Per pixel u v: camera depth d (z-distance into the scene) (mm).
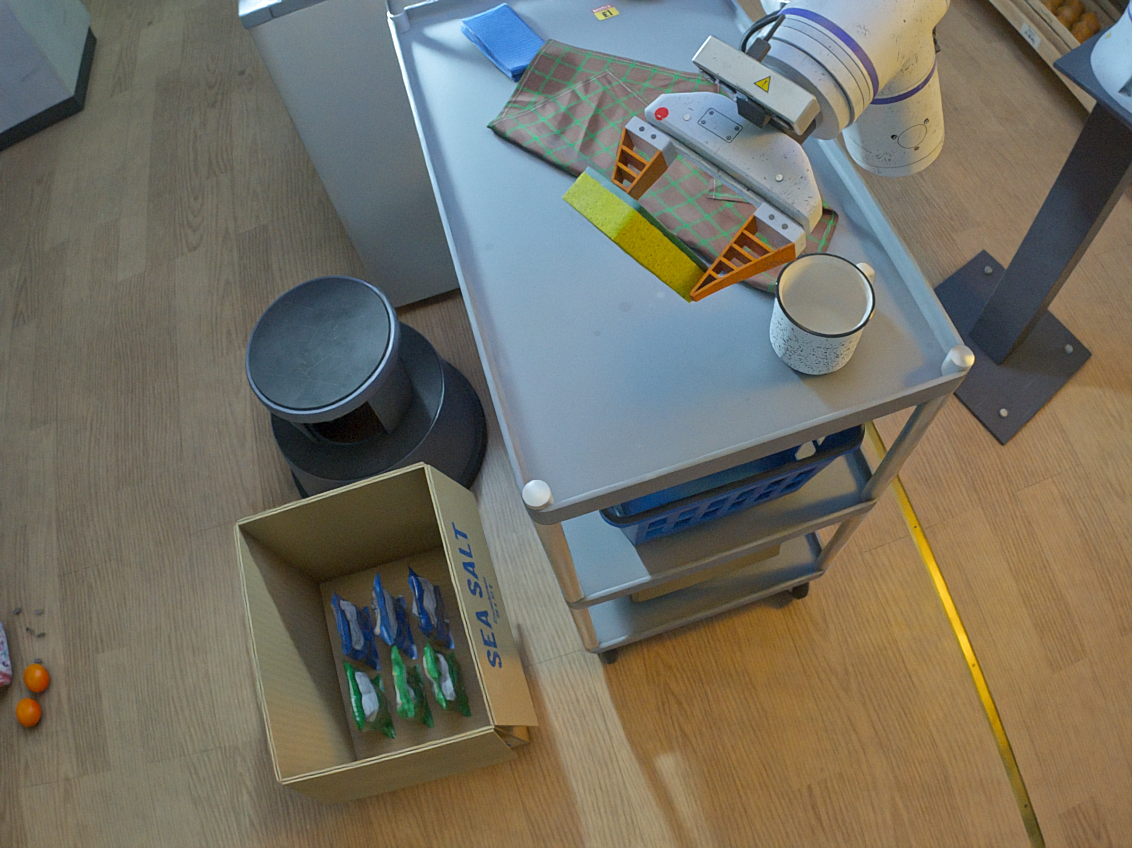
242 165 2130
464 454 1619
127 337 1916
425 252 1675
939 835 1286
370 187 1462
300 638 1380
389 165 1429
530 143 892
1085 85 973
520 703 1213
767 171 554
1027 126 1960
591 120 911
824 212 830
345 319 1345
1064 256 1297
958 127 1969
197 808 1418
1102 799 1263
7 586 1653
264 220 2027
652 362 773
